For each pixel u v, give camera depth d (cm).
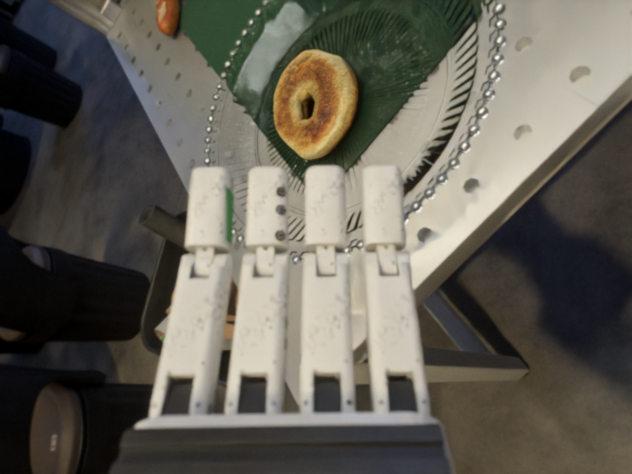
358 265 38.4
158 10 68.5
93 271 165.3
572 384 87.8
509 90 34.0
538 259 96.9
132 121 228.8
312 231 14.8
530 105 32.7
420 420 10.8
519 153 32.4
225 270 14.5
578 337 89.1
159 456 10.0
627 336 84.5
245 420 10.8
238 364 12.5
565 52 32.2
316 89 42.0
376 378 12.3
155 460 9.9
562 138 30.8
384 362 12.5
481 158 34.0
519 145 32.5
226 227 15.1
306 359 12.6
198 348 12.8
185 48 65.9
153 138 211.6
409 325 13.1
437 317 84.6
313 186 15.3
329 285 13.9
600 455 82.7
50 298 146.4
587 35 31.5
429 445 10.1
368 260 14.6
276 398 12.0
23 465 100.2
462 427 98.0
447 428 99.8
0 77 240.9
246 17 57.7
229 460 9.7
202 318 13.3
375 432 10.2
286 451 10.0
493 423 94.5
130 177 215.9
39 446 119.1
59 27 335.9
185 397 12.2
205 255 14.8
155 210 85.9
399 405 11.9
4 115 366.4
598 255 90.4
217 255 14.9
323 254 14.8
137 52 75.5
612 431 82.5
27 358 234.3
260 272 14.5
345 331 13.1
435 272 34.5
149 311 94.1
